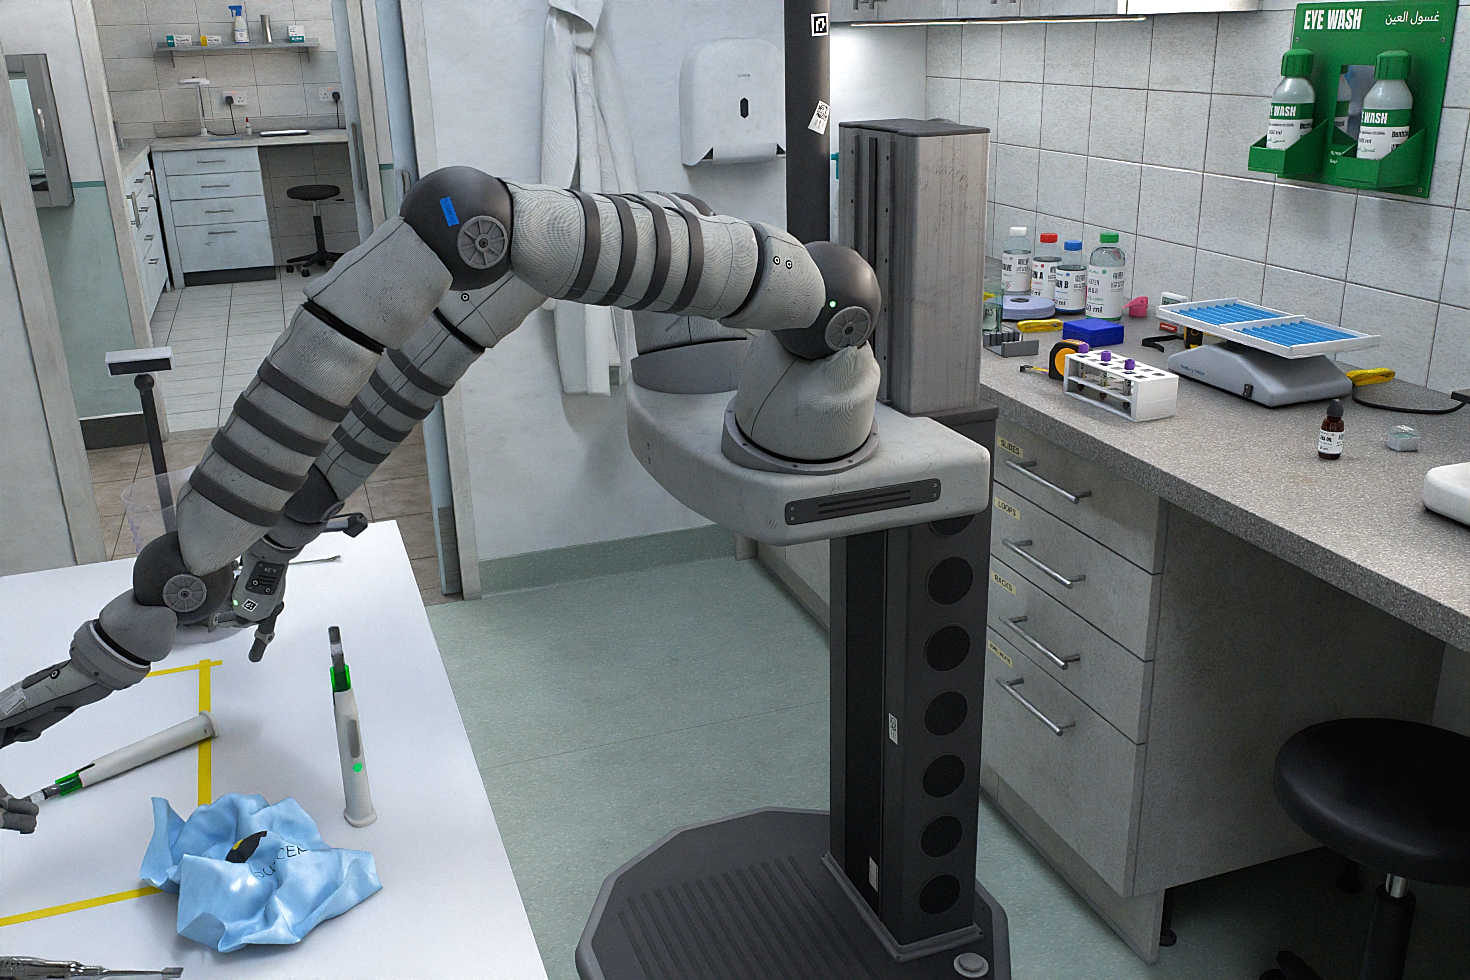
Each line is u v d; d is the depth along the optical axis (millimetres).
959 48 3381
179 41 8197
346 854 1224
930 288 1514
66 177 4671
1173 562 1896
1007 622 2235
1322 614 2030
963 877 1806
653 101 3353
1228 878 2366
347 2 4845
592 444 3595
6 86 2945
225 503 1038
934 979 1767
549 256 1092
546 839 2538
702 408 1597
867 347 1324
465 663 3254
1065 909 2297
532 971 1109
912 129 1490
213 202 8143
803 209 1517
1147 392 1968
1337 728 1787
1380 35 2101
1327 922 2245
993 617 2370
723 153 3331
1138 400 1966
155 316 7447
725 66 3260
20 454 3121
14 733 1095
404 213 1061
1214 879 2365
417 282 1044
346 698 1280
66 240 4796
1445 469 1594
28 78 4474
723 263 1188
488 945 1142
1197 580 1922
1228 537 1916
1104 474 1973
